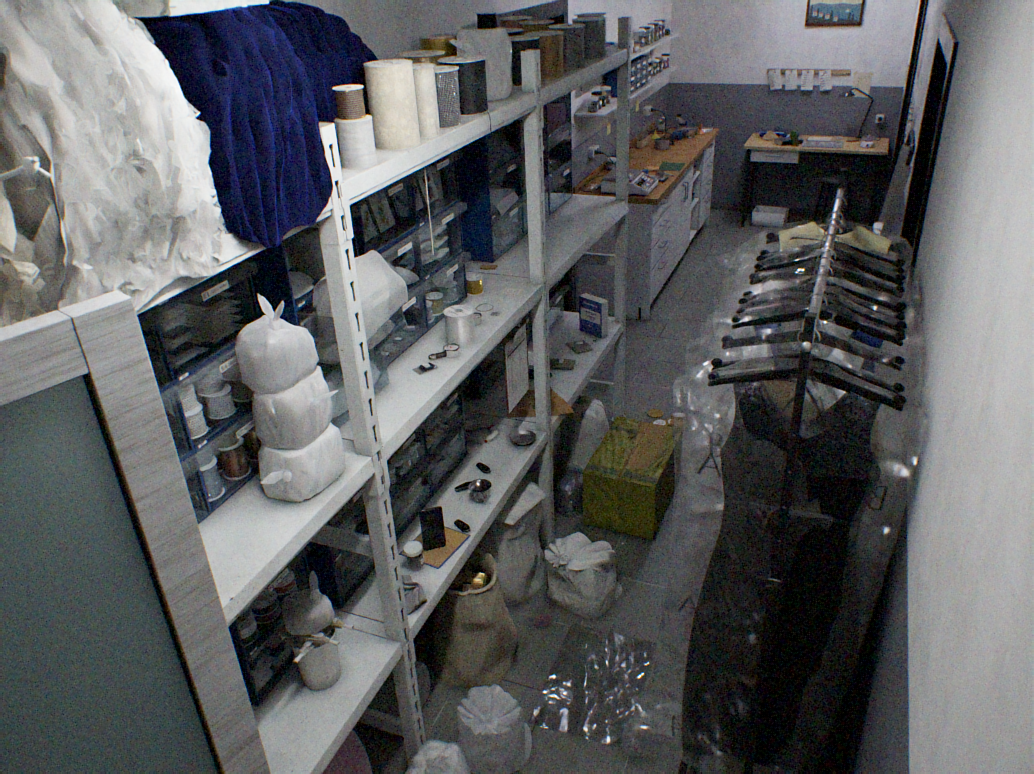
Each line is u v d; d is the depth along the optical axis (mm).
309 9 2011
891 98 7249
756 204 8108
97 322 998
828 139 7435
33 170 940
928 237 2594
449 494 3129
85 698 1149
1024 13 1436
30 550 1030
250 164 1532
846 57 7231
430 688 3110
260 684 2311
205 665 1277
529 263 3151
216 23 1450
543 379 3376
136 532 1135
